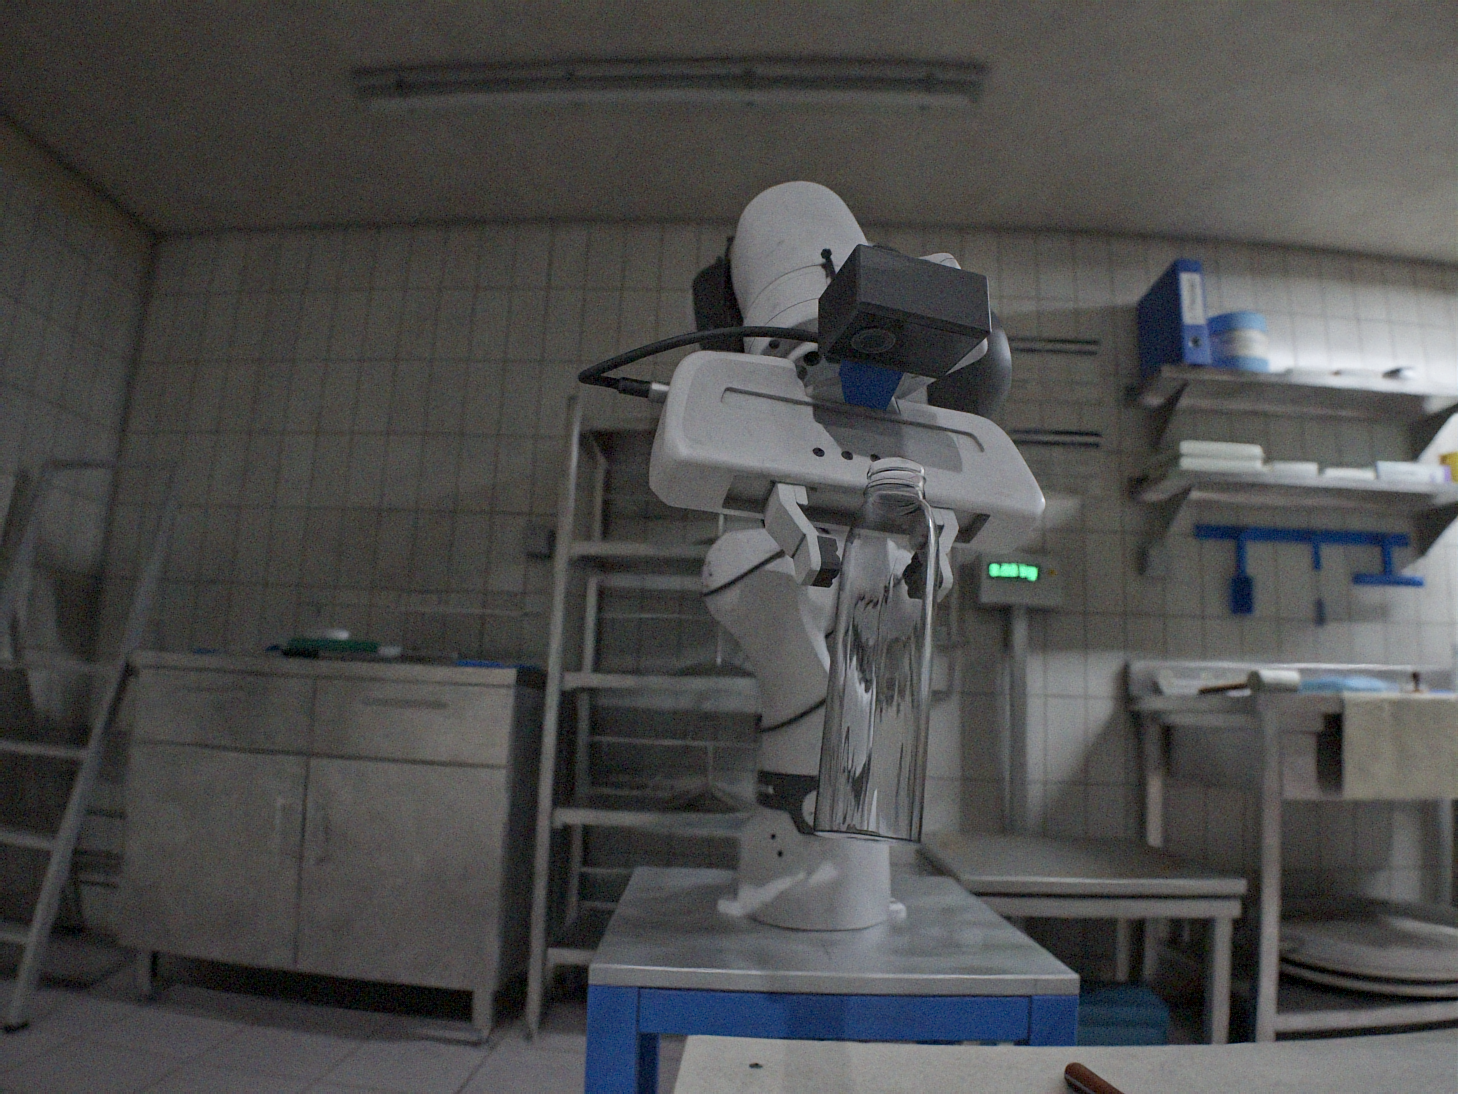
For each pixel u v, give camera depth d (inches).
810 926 30.71
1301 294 103.14
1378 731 68.56
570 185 100.65
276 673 79.14
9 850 89.66
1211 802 95.00
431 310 107.83
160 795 78.85
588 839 97.59
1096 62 75.52
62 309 95.74
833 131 88.83
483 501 103.88
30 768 93.39
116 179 97.55
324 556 103.80
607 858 97.19
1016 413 102.51
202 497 105.69
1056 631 98.61
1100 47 73.53
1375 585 95.23
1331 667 95.56
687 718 99.06
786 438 15.87
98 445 103.72
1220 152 86.78
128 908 77.40
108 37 72.98
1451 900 90.28
